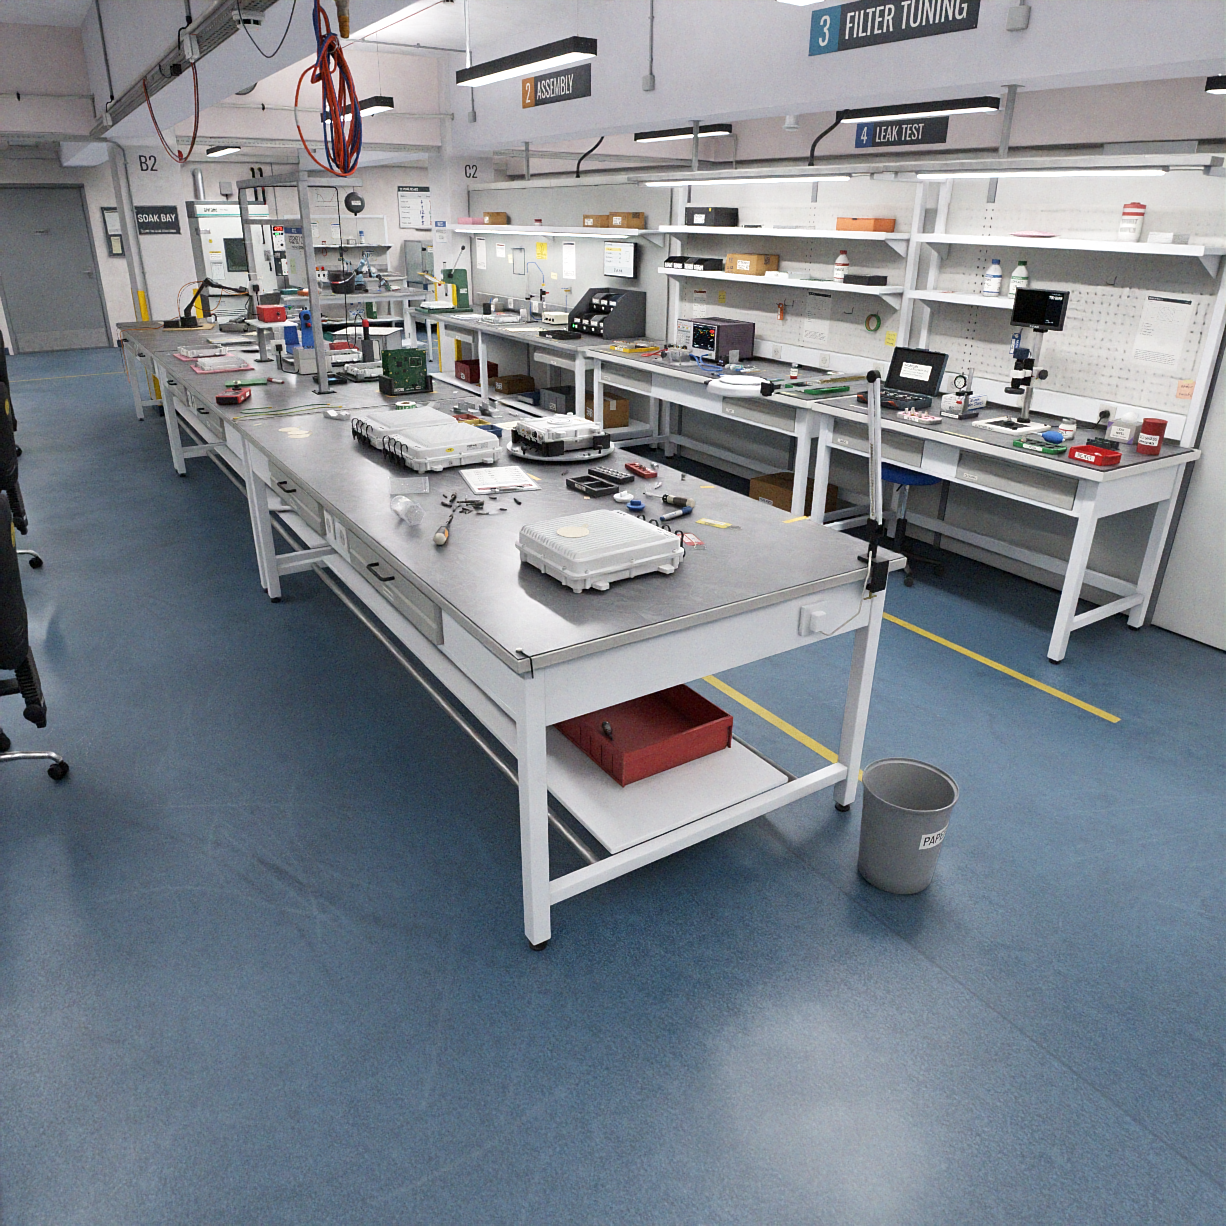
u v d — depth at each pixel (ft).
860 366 16.817
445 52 26.701
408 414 11.874
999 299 13.487
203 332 22.802
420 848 8.546
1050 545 14.628
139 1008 6.729
